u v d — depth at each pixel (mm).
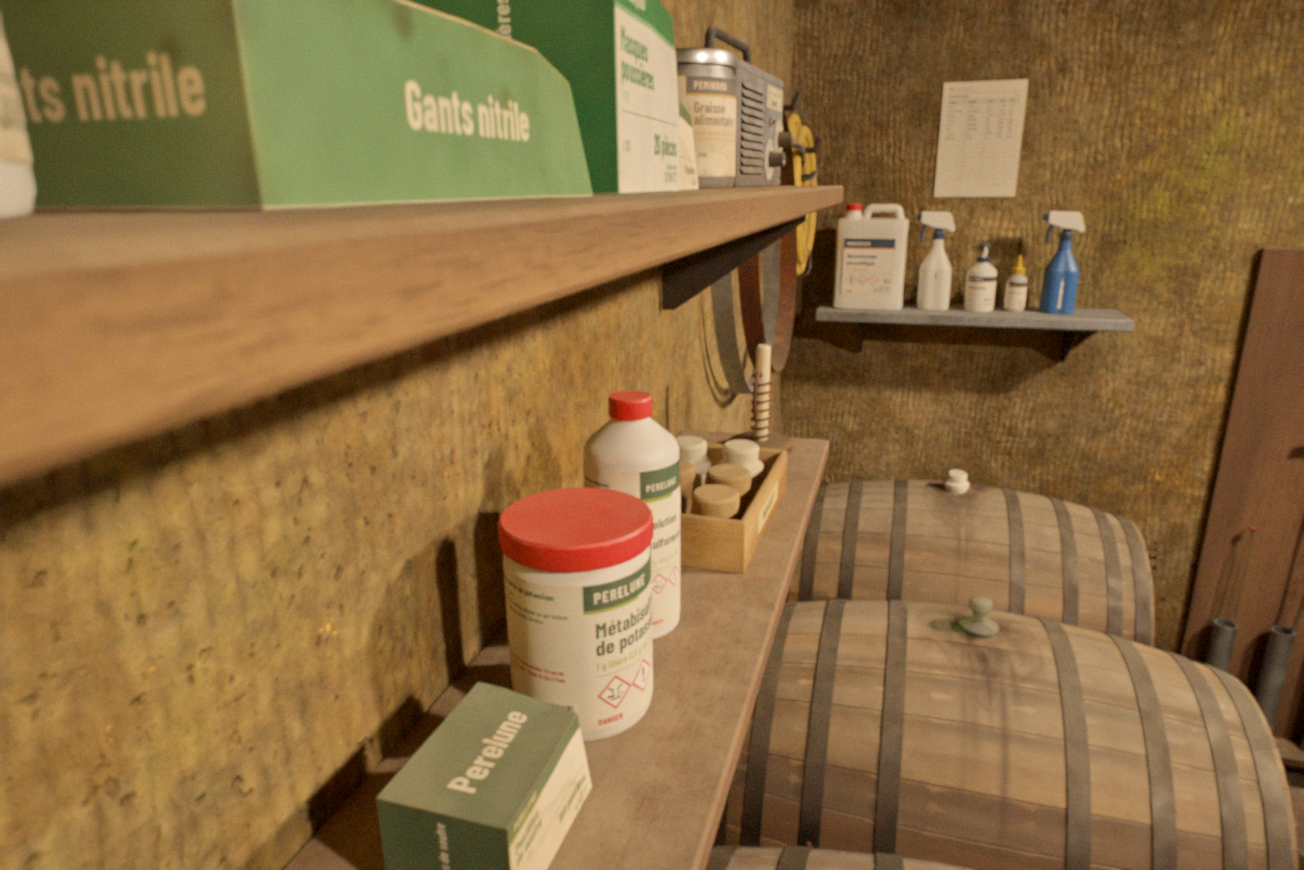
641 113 496
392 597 603
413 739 624
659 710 655
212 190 221
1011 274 2301
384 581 592
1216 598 2366
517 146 353
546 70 377
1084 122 2148
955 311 2240
